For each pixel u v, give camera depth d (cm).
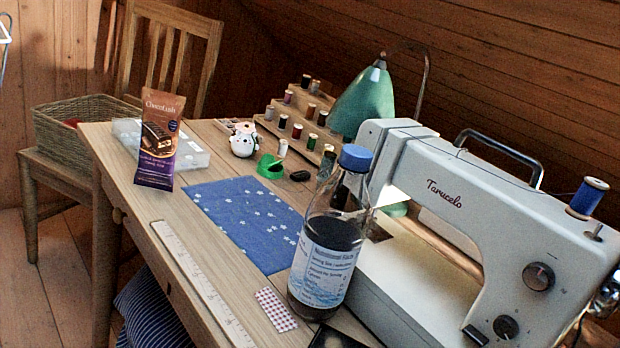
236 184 89.7
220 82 208.5
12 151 164.8
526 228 46.5
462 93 113.4
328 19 133.7
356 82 70.8
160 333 84.1
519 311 48.2
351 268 57.0
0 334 125.4
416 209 101.1
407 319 55.3
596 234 43.2
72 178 126.6
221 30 139.7
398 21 100.8
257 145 101.5
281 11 162.2
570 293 43.9
